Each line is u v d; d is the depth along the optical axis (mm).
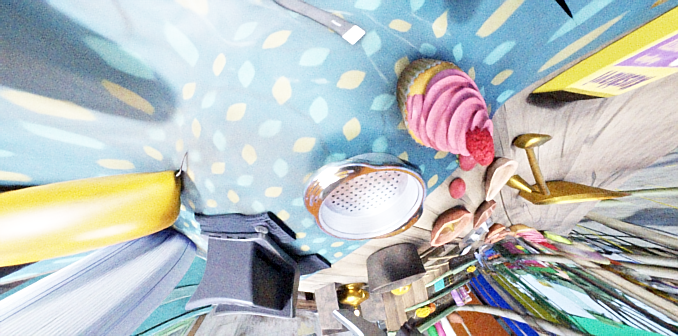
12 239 84
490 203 223
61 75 81
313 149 141
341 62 104
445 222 197
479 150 63
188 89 87
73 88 84
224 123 116
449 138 83
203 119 109
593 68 109
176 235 201
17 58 79
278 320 1910
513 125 149
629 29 106
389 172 164
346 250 257
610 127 172
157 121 96
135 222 96
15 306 153
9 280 211
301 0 64
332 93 116
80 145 104
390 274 228
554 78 116
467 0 75
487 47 92
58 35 73
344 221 187
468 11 78
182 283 821
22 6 70
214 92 99
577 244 638
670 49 107
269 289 164
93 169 118
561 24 94
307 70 104
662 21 104
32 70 81
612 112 155
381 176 169
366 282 411
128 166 118
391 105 126
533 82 116
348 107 124
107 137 101
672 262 1306
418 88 88
